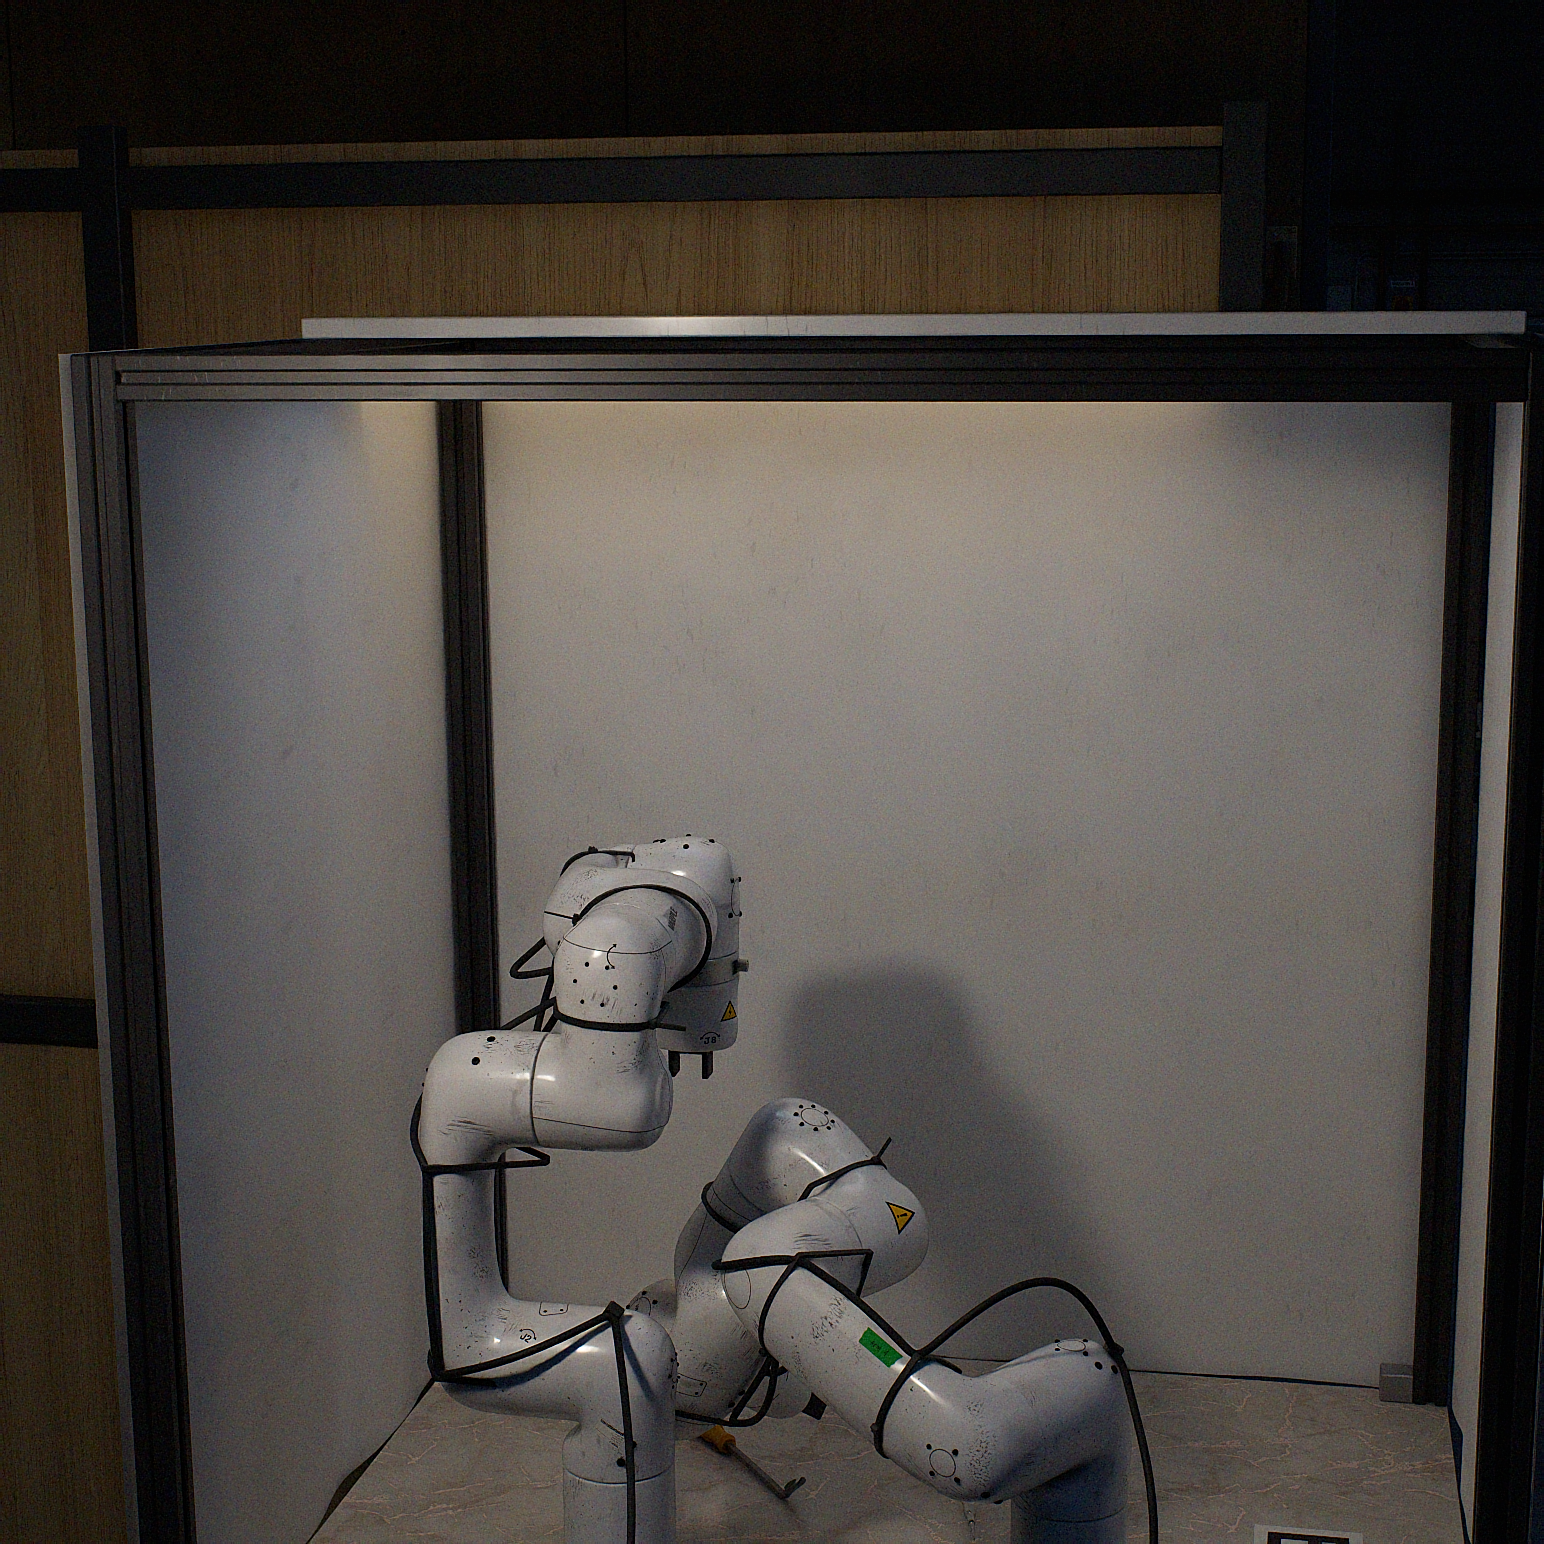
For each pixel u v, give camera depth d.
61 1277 2.776
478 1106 1.775
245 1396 2.005
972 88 4.626
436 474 2.390
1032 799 2.374
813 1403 2.098
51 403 2.594
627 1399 1.729
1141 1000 2.384
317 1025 2.143
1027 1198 2.445
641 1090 1.758
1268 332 1.893
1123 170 2.316
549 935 1.890
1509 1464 1.608
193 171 2.490
